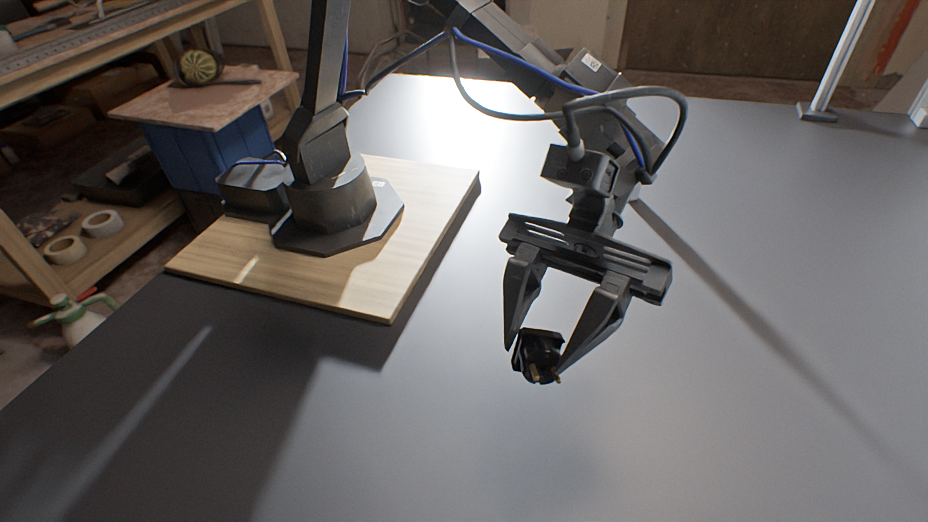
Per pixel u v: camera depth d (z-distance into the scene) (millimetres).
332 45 564
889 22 2617
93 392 562
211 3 2006
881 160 822
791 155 850
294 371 568
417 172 856
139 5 1874
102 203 2010
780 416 491
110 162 2121
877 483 438
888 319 573
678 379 530
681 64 3110
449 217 752
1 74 1369
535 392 528
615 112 396
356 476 471
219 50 3824
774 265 651
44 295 1588
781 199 758
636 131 387
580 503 440
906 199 740
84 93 3039
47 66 1458
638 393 520
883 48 2697
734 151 871
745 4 2798
